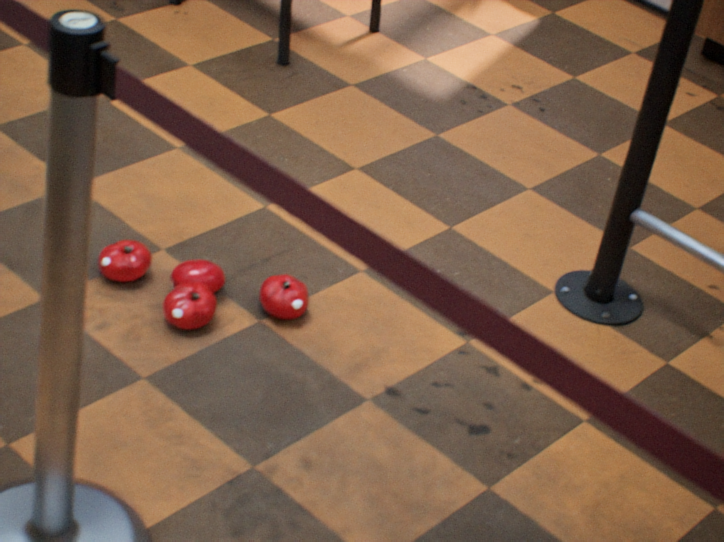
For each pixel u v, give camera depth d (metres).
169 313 2.862
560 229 3.444
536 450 2.762
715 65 4.373
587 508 2.650
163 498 2.498
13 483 2.444
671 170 3.777
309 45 4.044
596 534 2.597
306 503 2.544
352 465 2.644
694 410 2.944
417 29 4.245
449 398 2.850
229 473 2.575
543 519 2.607
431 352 2.964
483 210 3.460
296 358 2.877
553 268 3.298
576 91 4.073
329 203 1.631
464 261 3.263
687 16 2.821
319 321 2.990
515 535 2.562
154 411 2.680
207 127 1.737
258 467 2.600
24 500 2.394
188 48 3.911
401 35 4.194
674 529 2.641
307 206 1.659
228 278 3.064
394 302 3.089
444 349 2.979
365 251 1.616
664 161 3.812
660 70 2.893
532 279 3.247
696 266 3.404
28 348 2.771
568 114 3.948
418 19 4.304
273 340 2.913
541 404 2.881
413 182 3.516
